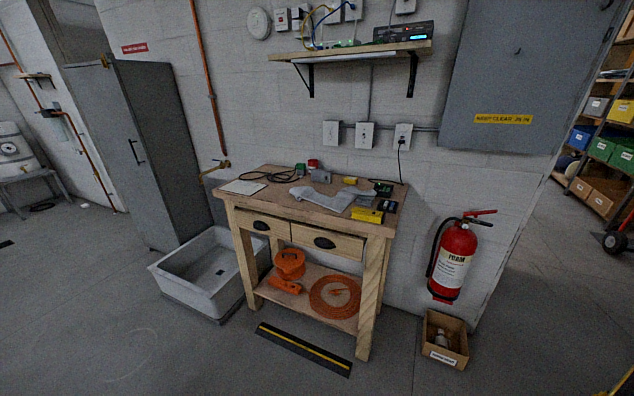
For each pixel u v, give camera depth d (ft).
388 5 2.885
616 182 8.616
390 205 2.954
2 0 6.540
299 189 3.346
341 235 2.988
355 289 4.676
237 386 3.775
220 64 4.316
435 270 3.703
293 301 4.456
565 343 4.252
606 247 6.406
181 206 5.647
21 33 6.847
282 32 3.581
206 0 3.897
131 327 4.760
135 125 4.452
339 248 3.095
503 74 2.399
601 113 8.324
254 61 3.992
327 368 3.974
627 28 8.090
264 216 3.480
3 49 7.758
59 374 4.004
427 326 4.605
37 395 3.735
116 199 8.982
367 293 3.310
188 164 5.612
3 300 5.464
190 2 3.934
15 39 7.143
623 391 1.898
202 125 5.207
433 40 2.841
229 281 4.701
